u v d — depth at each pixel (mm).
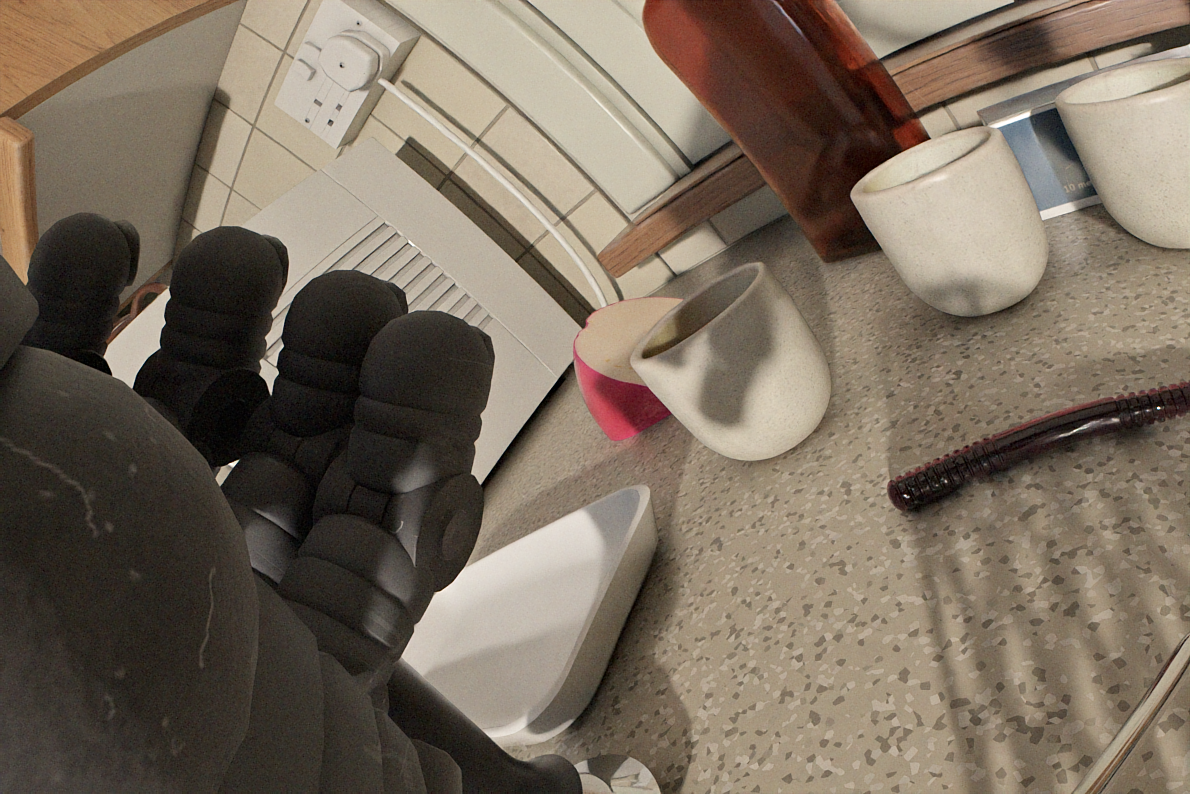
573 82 307
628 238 375
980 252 134
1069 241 145
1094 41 113
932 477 138
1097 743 92
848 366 205
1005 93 202
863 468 171
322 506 61
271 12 255
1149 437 103
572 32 273
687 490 241
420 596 65
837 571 159
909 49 210
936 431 155
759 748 150
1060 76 170
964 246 135
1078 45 120
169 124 336
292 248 330
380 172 353
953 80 177
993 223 125
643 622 214
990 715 110
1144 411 99
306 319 55
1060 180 140
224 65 309
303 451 65
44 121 202
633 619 220
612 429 320
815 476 186
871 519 159
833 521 170
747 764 151
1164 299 108
